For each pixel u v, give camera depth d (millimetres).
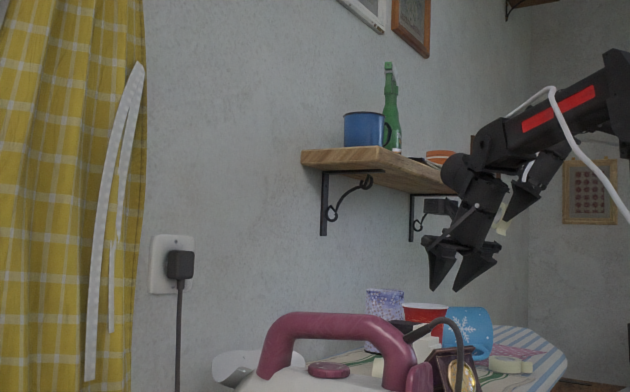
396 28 1497
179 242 818
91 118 662
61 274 612
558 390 2305
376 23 1380
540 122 768
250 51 980
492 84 2442
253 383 701
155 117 792
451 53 1951
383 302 1092
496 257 2478
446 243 906
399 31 1516
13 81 575
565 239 3018
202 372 870
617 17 2987
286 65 1075
